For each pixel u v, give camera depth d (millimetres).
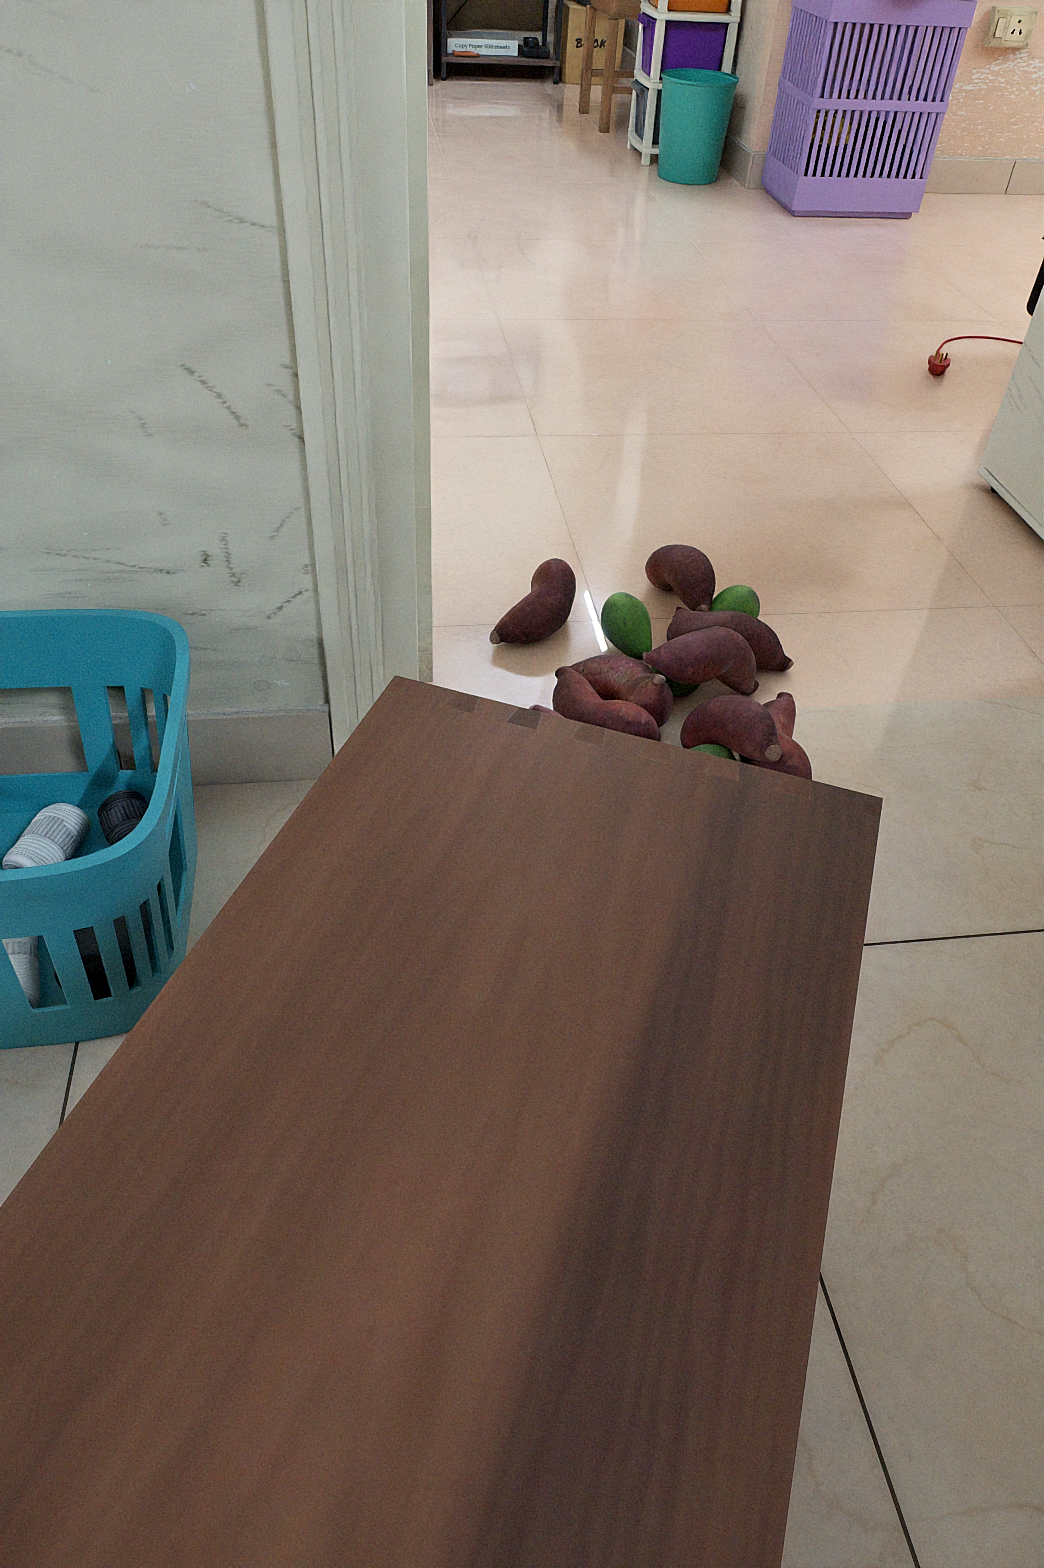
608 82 3801
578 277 2663
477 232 2903
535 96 4347
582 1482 406
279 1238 468
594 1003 570
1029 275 2871
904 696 1430
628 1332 447
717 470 1904
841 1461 753
